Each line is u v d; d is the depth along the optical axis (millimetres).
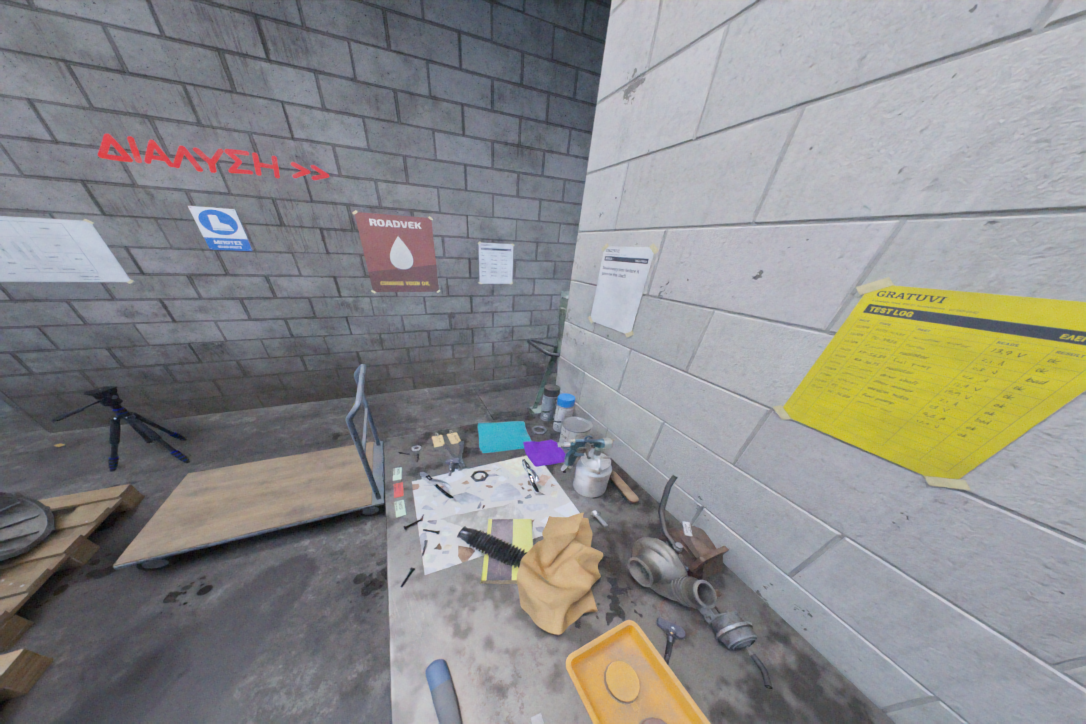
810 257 480
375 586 1305
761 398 587
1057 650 346
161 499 1674
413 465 970
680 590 569
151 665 1034
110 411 2220
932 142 358
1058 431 321
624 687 487
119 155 1604
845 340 458
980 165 333
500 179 2312
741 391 620
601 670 514
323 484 1630
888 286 408
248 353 2340
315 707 961
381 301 2485
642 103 705
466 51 1862
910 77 363
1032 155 306
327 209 2036
